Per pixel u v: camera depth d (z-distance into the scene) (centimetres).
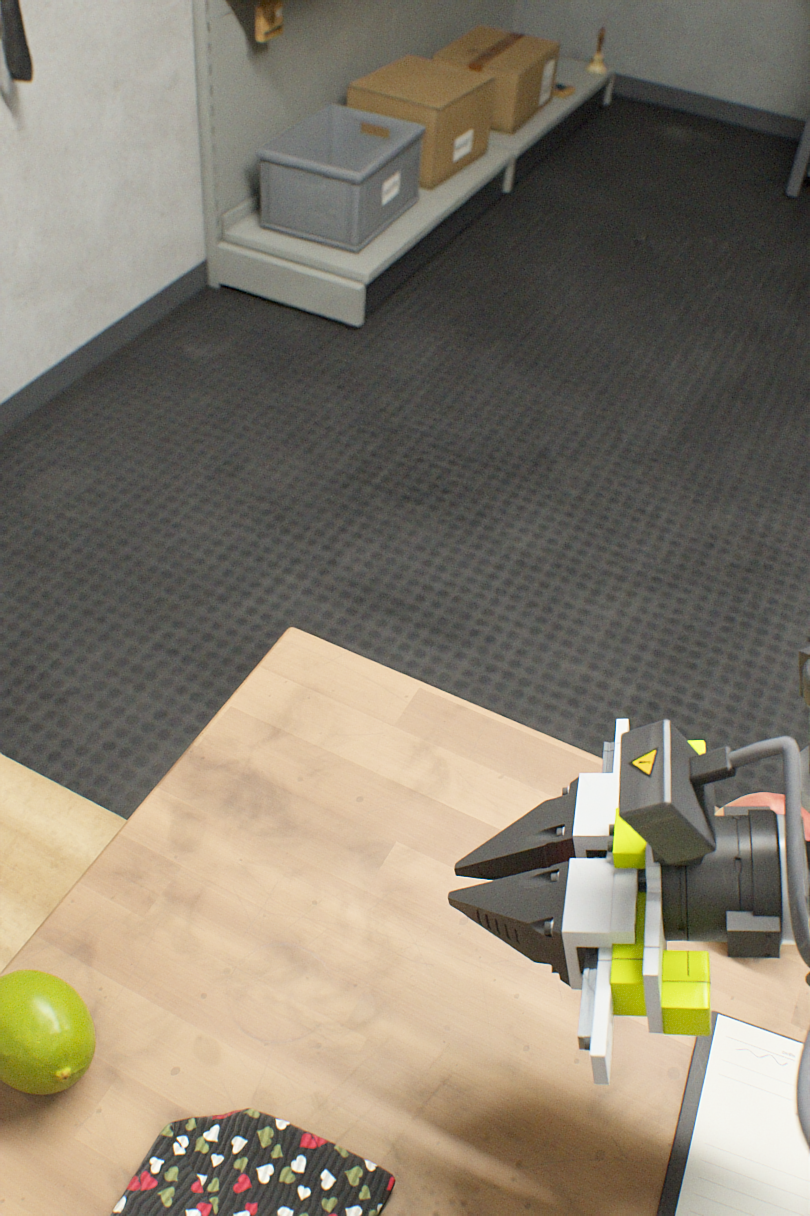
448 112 301.6
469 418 260.1
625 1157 57.4
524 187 356.3
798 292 317.0
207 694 195.3
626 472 248.8
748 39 391.7
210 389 262.6
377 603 214.1
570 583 221.4
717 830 48.0
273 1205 53.9
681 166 378.6
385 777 74.6
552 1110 59.1
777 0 378.6
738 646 211.5
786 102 399.5
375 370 272.5
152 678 197.2
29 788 86.4
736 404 271.8
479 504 237.5
